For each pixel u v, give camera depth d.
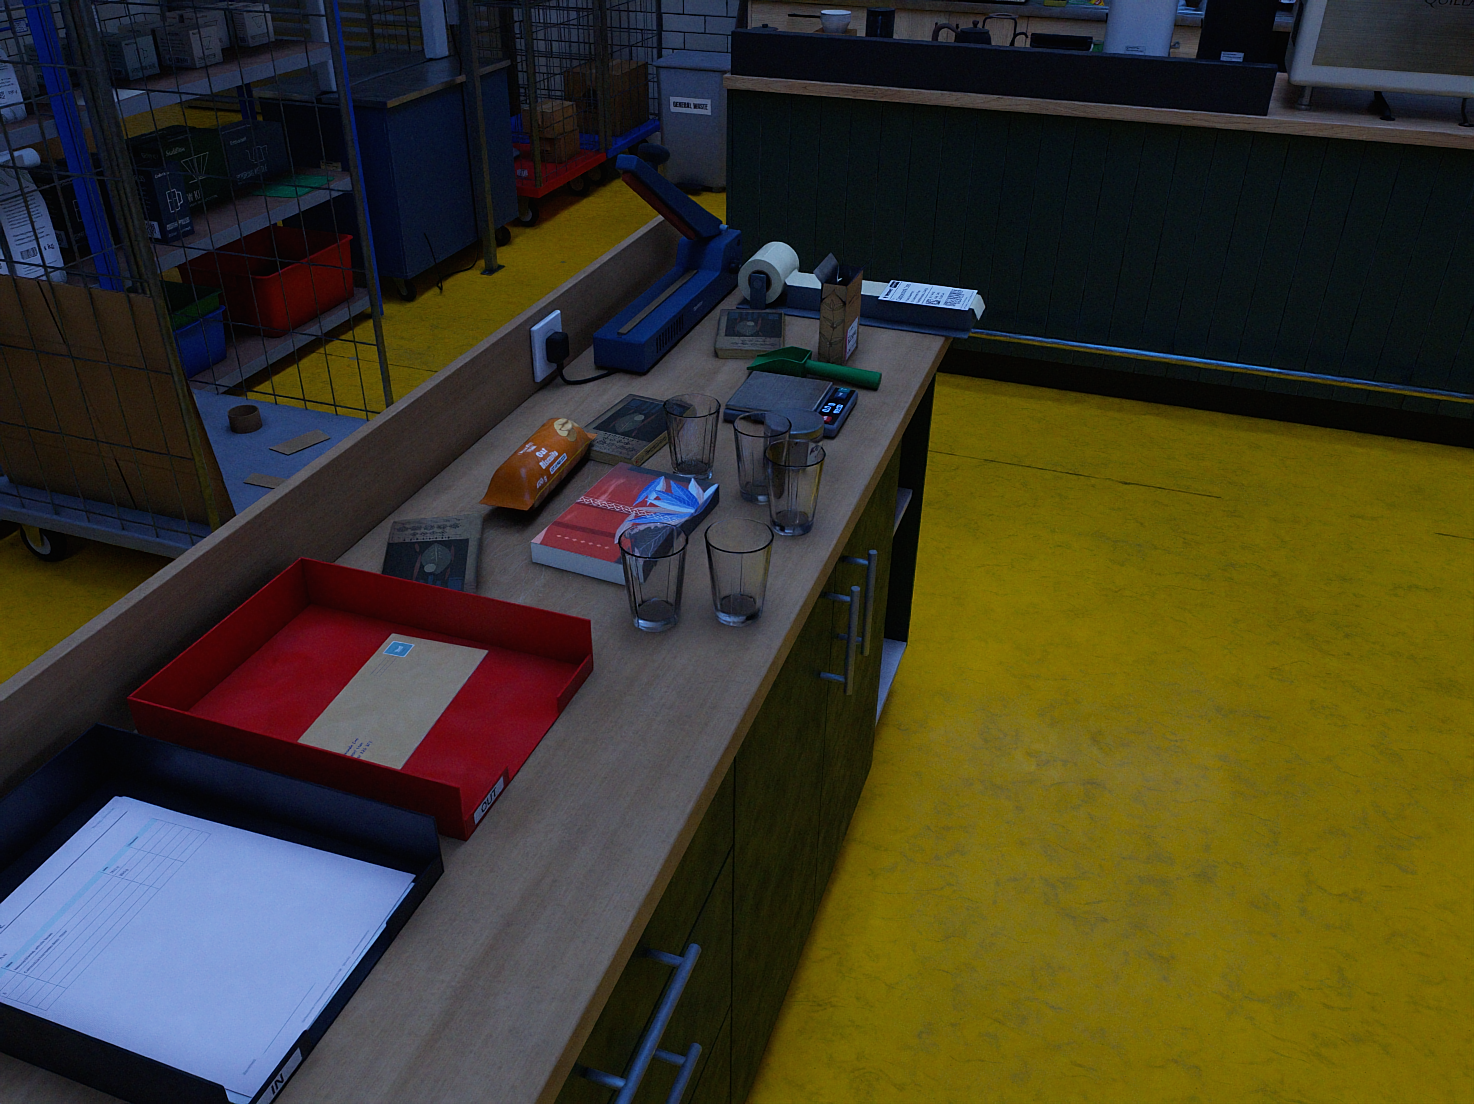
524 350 1.731
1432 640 2.810
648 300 1.960
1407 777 2.409
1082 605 2.922
